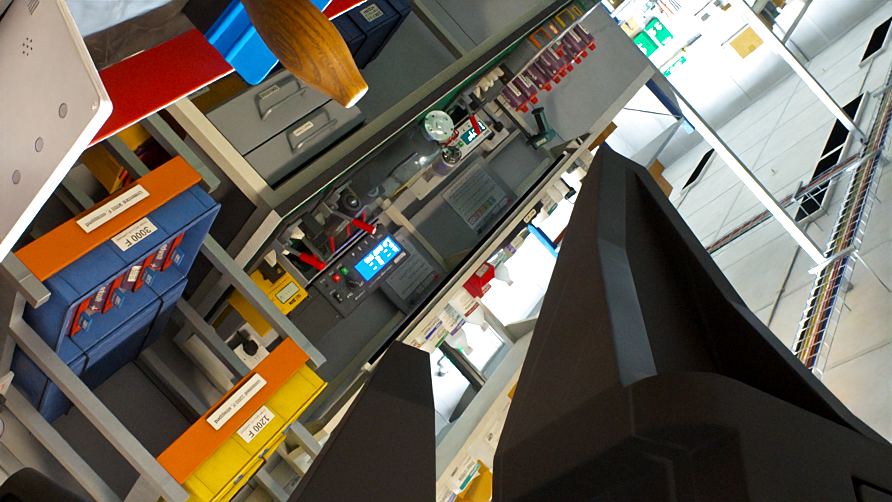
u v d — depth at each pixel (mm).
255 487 2402
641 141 13478
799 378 111
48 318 1598
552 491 84
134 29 530
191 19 559
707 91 12512
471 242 3279
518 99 3067
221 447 1736
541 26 2966
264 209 1978
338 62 330
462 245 3244
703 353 125
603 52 4623
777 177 8048
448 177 3460
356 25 2894
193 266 2342
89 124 357
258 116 2087
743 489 68
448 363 9425
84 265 1582
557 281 117
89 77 358
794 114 9632
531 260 11070
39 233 2349
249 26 550
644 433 73
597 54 4578
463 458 2522
